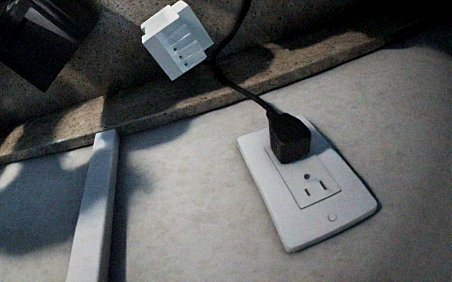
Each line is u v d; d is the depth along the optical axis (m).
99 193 0.199
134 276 0.138
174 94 0.299
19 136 0.342
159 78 0.352
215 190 0.182
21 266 0.165
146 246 0.158
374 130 0.153
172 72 0.259
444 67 0.148
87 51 0.340
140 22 0.322
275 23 0.316
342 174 0.132
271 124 0.176
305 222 0.118
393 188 0.106
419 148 0.113
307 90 0.238
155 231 0.167
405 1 0.267
